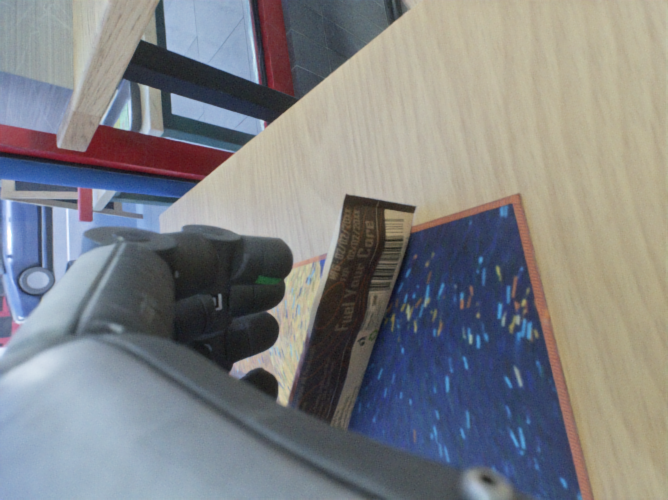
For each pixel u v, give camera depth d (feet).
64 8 1.254
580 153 0.516
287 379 0.992
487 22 0.613
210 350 0.605
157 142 2.013
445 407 0.653
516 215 0.569
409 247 0.712
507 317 0.577
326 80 0.902
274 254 0.490
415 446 0.697
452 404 0.643
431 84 0.689
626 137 0.479
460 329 0.634
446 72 0.667
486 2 0.615
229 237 0.451
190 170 2.111
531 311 0.552
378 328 0.737
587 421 0.507
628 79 0.478
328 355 0.654
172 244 0.355
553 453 0.529
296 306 0.967
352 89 0.838
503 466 0.580
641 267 0.467
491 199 0.606
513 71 0.582
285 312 1.001
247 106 1.889
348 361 0.696
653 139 0.460
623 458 0.478
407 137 0.727
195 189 1.457
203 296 0.522
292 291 0.980
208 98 1.775
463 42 0.644
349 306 0.638
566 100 0.529
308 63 2.959
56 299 0.214
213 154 2.240
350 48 3.434
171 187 1.767
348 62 0.848
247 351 0.651
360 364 0.726
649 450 0.459
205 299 0.523
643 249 0.465
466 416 0.625
